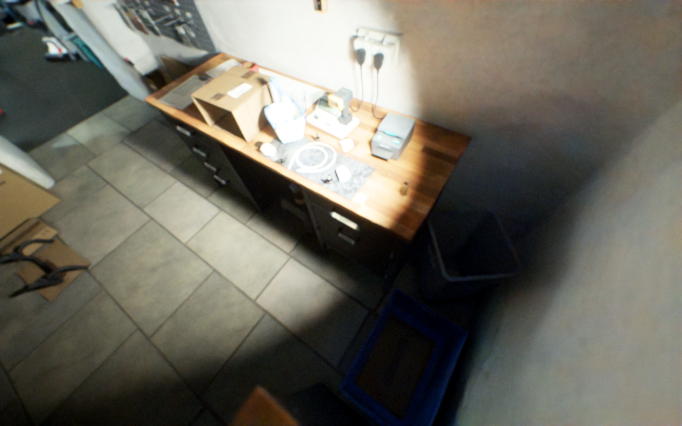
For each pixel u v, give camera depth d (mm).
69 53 3620
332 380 1375
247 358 1460
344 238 1220
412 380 1332
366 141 1164
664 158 684
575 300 703
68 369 1492
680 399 371
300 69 1487
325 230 1414
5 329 1643
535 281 1010
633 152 842
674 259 498
